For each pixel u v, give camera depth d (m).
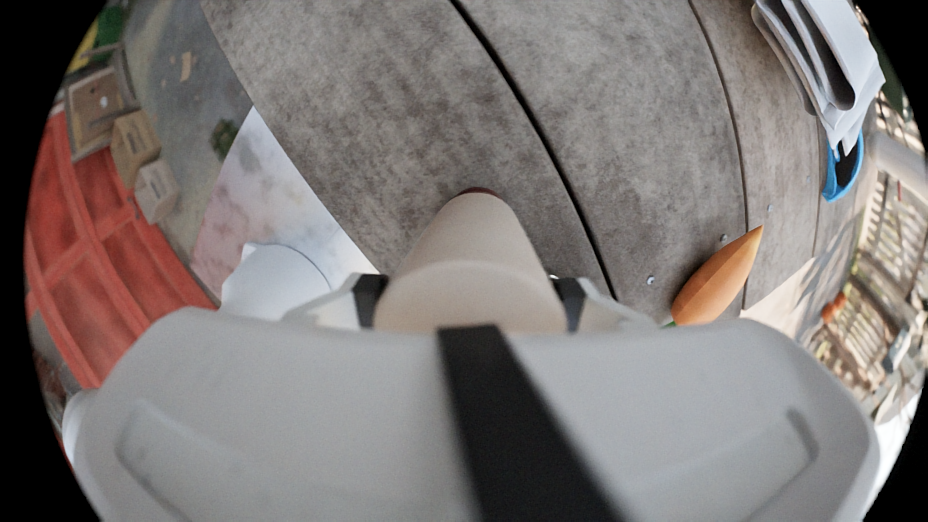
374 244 0.193
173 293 1.048
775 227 0.172
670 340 0.057
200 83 0.653
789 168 0.140
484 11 0.114
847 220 0.150
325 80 0.133
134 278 0.777
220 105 0.736
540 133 0.166
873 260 0.721
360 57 0.127
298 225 0.297
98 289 0.489
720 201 0.166
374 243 0.193
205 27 0.501
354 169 0.165
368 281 0.097
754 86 0.113
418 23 0.118
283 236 0.305
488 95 0.142
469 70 0.134
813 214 0.157
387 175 0.167
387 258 0.199
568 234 0.187
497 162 0.163
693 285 0.185
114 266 0.632
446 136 0.155
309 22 0.109
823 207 0.150
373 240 0.191
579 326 0.098
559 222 0.182
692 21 0.100
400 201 0.176
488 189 0.166
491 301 0.077
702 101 0.130
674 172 0.159
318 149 0.156
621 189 0.168
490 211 0.115
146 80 0.516
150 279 0.897
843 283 1.185
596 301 0.090
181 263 1.154
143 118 0.608
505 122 0.150
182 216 1.002
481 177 0.168
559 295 0.098
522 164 0.163
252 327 0.052
